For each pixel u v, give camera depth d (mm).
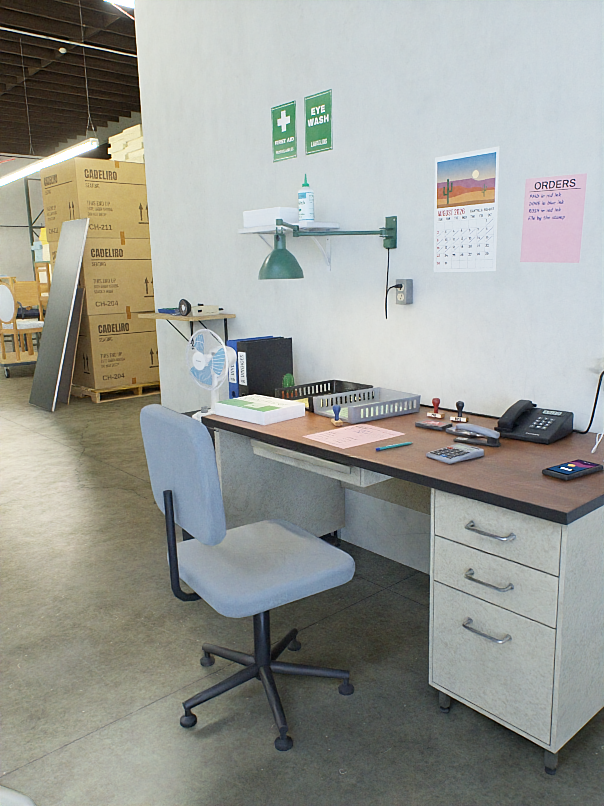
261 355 3112
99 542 3315
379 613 2562
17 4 8898
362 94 2756
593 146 2089
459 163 2458
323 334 3152
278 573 1870
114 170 6924
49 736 1924
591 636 1733
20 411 6628
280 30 3063
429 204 2587
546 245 2253
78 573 2975
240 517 2756
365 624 2485
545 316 2295
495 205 2373
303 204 2901
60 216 7078
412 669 2199
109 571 2987
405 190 2664
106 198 6906
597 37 2032
